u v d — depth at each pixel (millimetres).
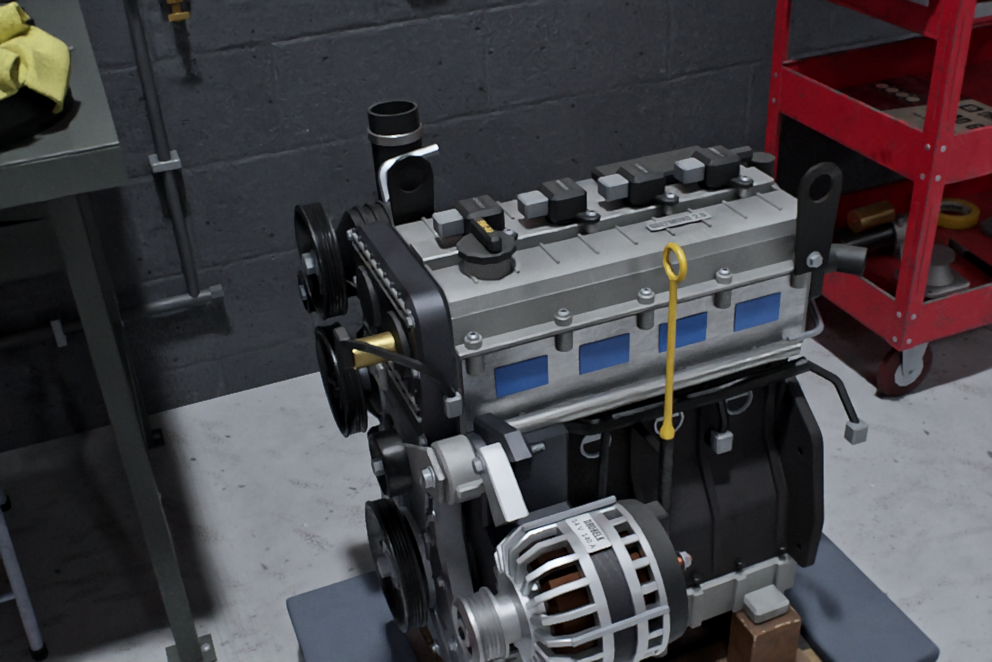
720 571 1274
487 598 893
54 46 1078
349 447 2022
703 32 2217
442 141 2107
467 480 981
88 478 1978
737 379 1179
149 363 2090
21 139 1058
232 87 1898
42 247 1792
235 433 2077
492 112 2119
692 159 1137
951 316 1949
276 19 1871
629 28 2147
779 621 1292
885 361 2015
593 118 2214
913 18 1708
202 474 1972
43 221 1772
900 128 1797
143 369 2091
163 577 1514
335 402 1333
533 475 1068
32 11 1511
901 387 2054
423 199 1153
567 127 2200
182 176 1939
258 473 1967
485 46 2046
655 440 1133
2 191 1020
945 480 1858
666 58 2213
